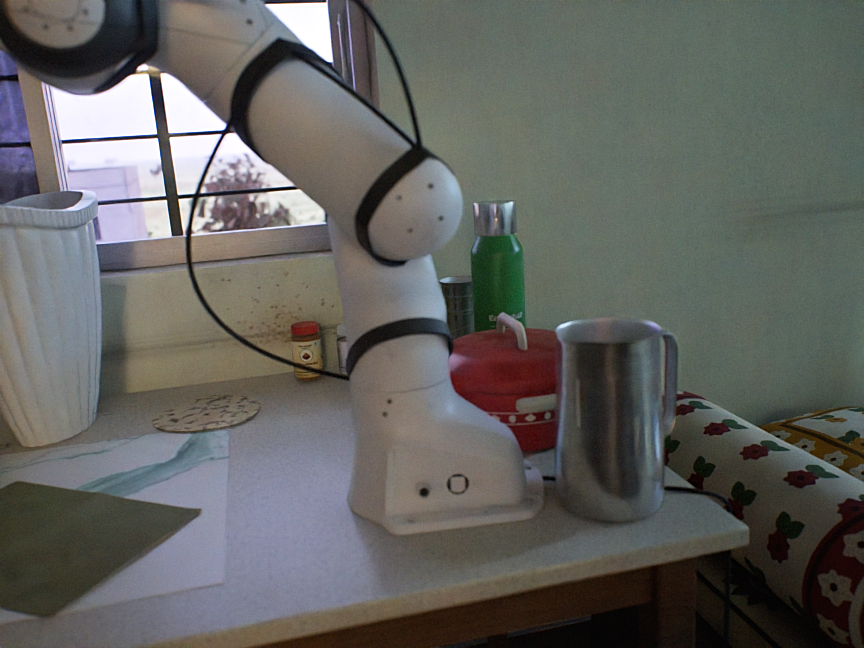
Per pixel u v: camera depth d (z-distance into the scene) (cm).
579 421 76.4
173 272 131.0
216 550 77.2
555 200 144.4
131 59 64.4
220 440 106.6
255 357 137.5
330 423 110.5
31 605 69.6
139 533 81.6
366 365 78.8
